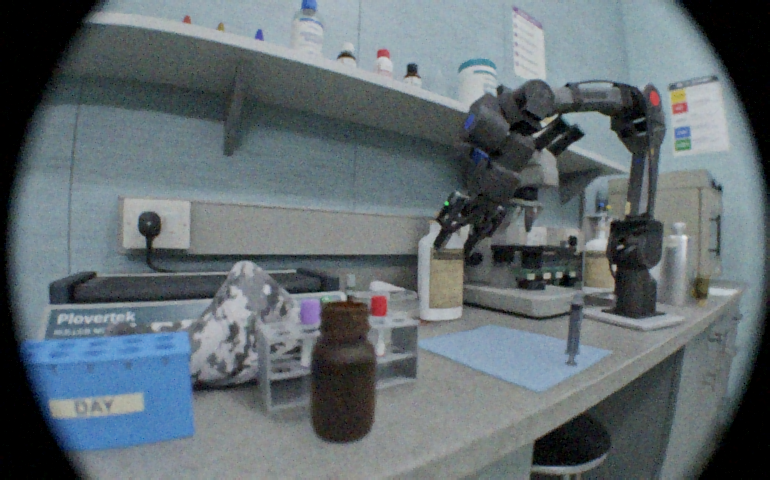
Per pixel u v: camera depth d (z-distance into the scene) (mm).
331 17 814
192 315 388
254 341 339
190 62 543
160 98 624
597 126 1577
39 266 520
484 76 859
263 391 275
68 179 544
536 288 679
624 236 584
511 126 517
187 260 668
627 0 1760
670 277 756
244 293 334
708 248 1153
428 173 1001
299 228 743
